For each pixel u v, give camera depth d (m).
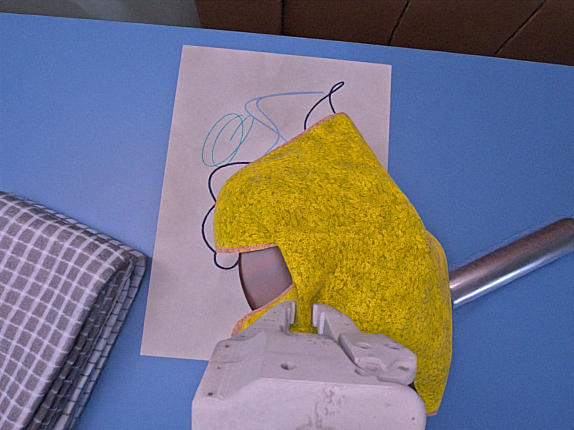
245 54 0.389
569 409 0.348
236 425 0.107
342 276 0.208
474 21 0.481
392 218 0.228
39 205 0.340
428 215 0.371
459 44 0.529
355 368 0.112
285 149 0.264
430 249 0.237
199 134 0.374
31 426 0.267
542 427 0.344
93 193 0.361
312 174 0.232
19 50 0.380
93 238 0.296
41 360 0.267
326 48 0.394
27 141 0.366
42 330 0.273
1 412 0.261
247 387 0.106
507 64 0.400
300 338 0.126
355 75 0.390
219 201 0.241
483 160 0.382
